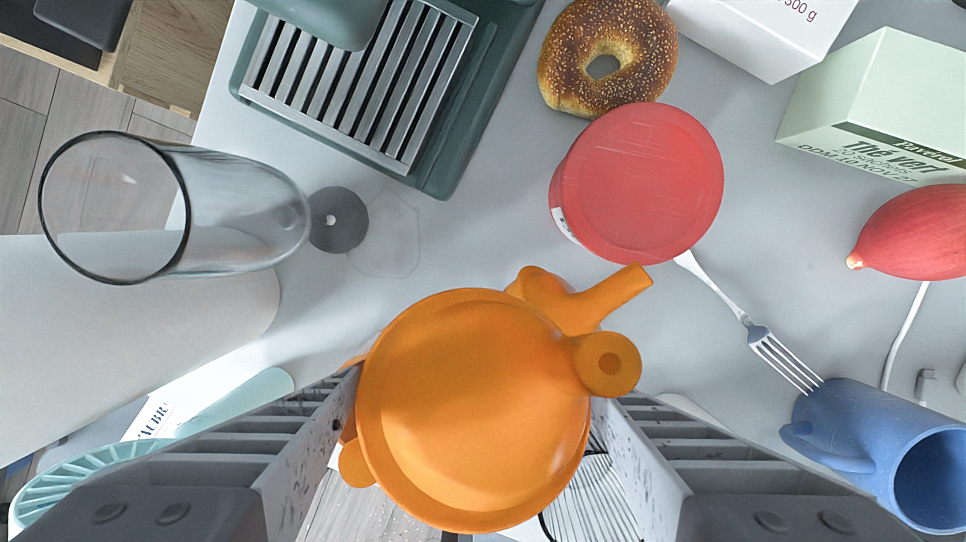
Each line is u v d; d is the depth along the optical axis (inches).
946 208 11.06
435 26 10.80
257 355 14.52
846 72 11.16
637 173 10.16
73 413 7.27
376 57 10.87
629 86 12.14
